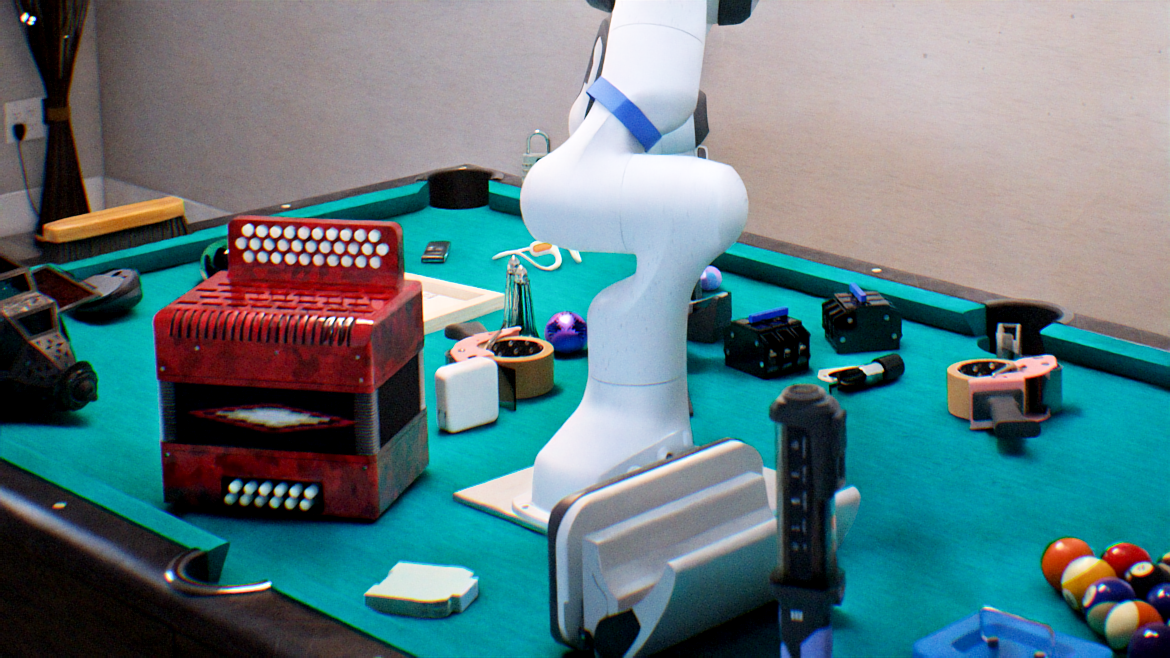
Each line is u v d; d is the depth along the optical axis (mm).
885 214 5145
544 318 3679
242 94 6811
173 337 2918
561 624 2519
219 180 6948
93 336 3640
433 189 4386
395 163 6345
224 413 2922
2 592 2910
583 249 2906
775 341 3384
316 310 2925
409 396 2993
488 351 3333
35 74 7216
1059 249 4826
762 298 3755
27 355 3263
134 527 2799
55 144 7047
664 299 2874
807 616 2245
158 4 7063
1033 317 3551
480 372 3214
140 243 3962
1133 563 2626
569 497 2527
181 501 2950
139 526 2802
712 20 3087
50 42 6998
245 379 2905
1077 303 4811
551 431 3200
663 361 2892
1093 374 3375
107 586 2700
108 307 3690
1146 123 4640
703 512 2605
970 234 4985
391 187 4303
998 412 3096
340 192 4277
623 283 2911
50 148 7062
